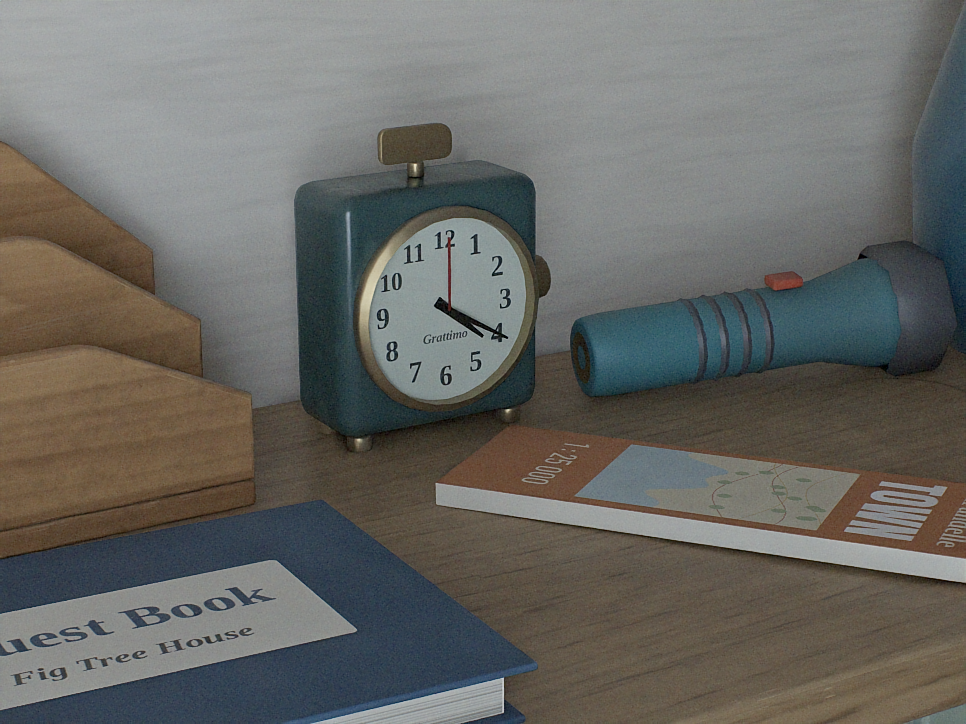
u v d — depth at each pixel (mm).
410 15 895
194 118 856
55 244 757
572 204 962
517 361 848
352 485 798
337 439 848
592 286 979
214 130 862
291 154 882
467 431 856
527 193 837
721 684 636
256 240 884
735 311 893
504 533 751
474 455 801
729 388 908
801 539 721
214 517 767
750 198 1015
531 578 713
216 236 874
